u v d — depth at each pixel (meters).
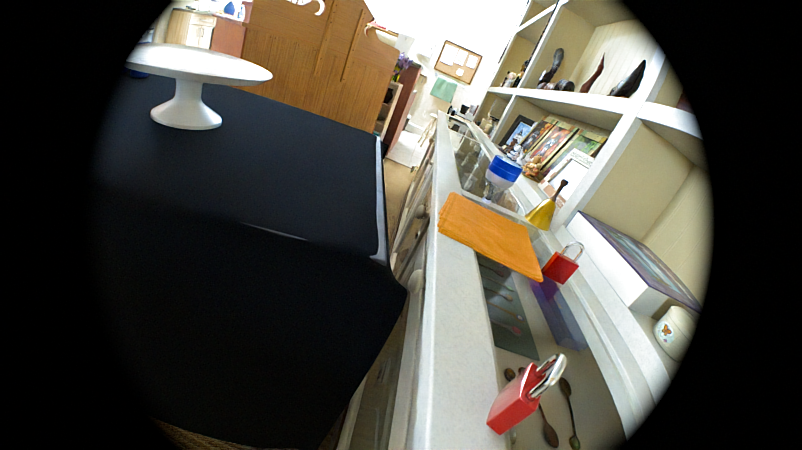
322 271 0.319
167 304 0.335
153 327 0.360
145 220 0.267
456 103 4.868
